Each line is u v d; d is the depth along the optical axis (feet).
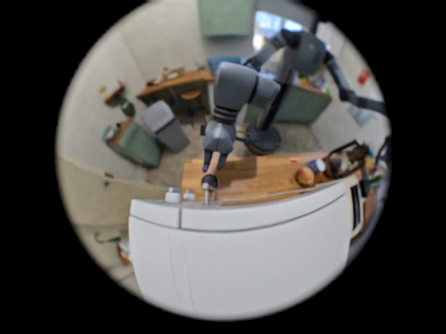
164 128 3.223
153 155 4.073
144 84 3.707
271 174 1.258
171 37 2.055
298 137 5.108
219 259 0.242
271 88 0.445
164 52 2.642
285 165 1.308
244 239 0.283
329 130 3.802
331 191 0.327
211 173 1.308
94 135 1.476
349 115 2.179
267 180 1.221
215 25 1.565
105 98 1.582
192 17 1.386
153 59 2.776
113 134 2.112
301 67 1.170
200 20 1.311
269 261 0.218
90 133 1.295
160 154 4.801
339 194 0.304
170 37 2.040
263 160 1.369
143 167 4.144
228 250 0.263
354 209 0.350
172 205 0.426
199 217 0.338
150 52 2.375
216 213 0.346
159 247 0.251
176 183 4.086
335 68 0.706
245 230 0.314
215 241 0.284
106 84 1.467
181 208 0.384
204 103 6.046
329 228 0.226
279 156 1.387
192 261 0.233
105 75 1.233
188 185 1.232
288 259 0.205
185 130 5.666
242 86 0.438
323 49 0.583
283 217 0.315
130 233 0.259
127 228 1.866
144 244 0.245
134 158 3.323
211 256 0.249
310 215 0.293
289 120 5.160
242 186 1.204
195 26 1.824
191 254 0.251
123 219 1.670
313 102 3.595
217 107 0.586
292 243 0.244
